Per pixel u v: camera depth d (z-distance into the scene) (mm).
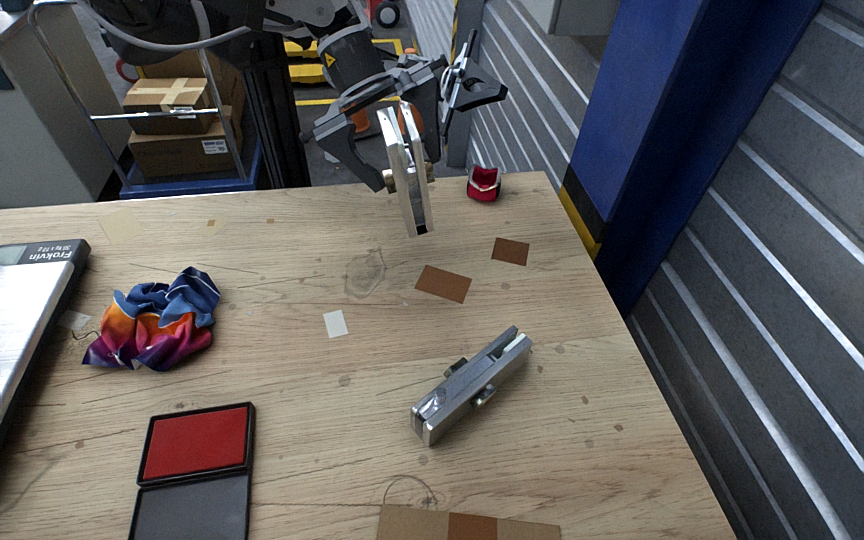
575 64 1080
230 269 645
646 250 849
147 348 530
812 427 551
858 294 485
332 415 505
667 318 828
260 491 448
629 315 947
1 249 608
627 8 601
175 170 1920
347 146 478
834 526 532
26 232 679
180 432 471
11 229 682
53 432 477
